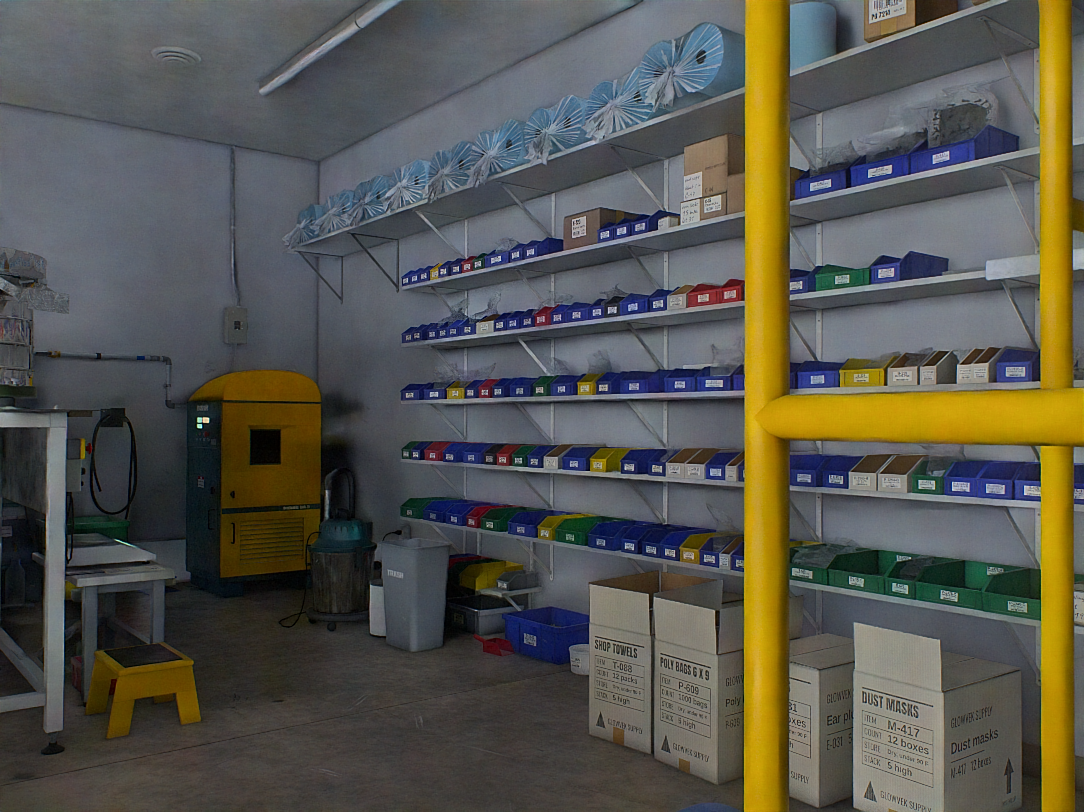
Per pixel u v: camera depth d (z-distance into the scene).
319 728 3.389
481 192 4.899
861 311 3.465
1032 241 2.985
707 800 2.760
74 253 6.106
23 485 3.736
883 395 0.476
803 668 2.754
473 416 5.460
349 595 4.988
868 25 2.964
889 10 2.920
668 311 3.820
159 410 6.422
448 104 5.717
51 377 6.018
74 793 2.788
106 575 3.646
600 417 4.591
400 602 4.564
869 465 3.212
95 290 6.182
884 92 3.391
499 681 4.014
